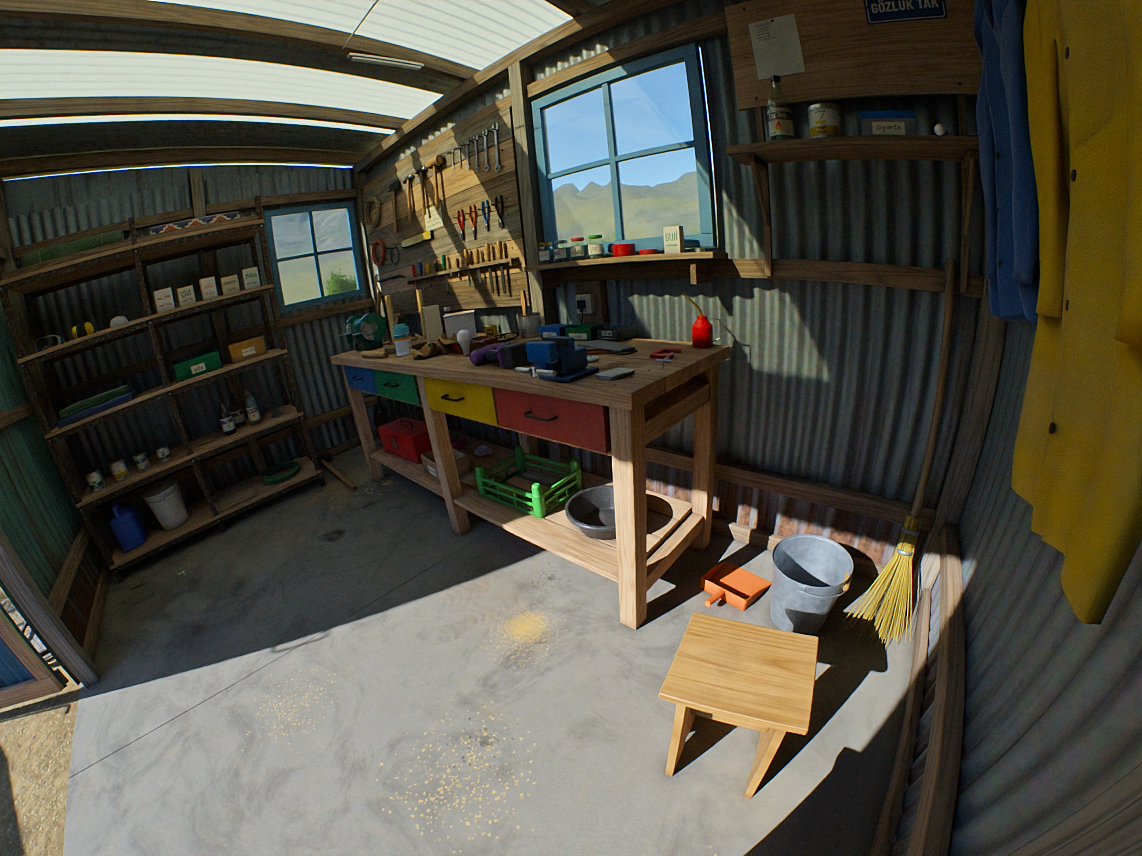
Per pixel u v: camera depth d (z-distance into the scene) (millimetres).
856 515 1423
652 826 759
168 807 644
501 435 2738
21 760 557
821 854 602
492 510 1833
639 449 1147
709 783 844
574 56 1418
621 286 1762
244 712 1023
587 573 1703
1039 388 402
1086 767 197
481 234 2082
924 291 1015
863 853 571
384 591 1655
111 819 541
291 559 1874
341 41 1205
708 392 1476
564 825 781
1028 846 160
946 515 1103
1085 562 231
